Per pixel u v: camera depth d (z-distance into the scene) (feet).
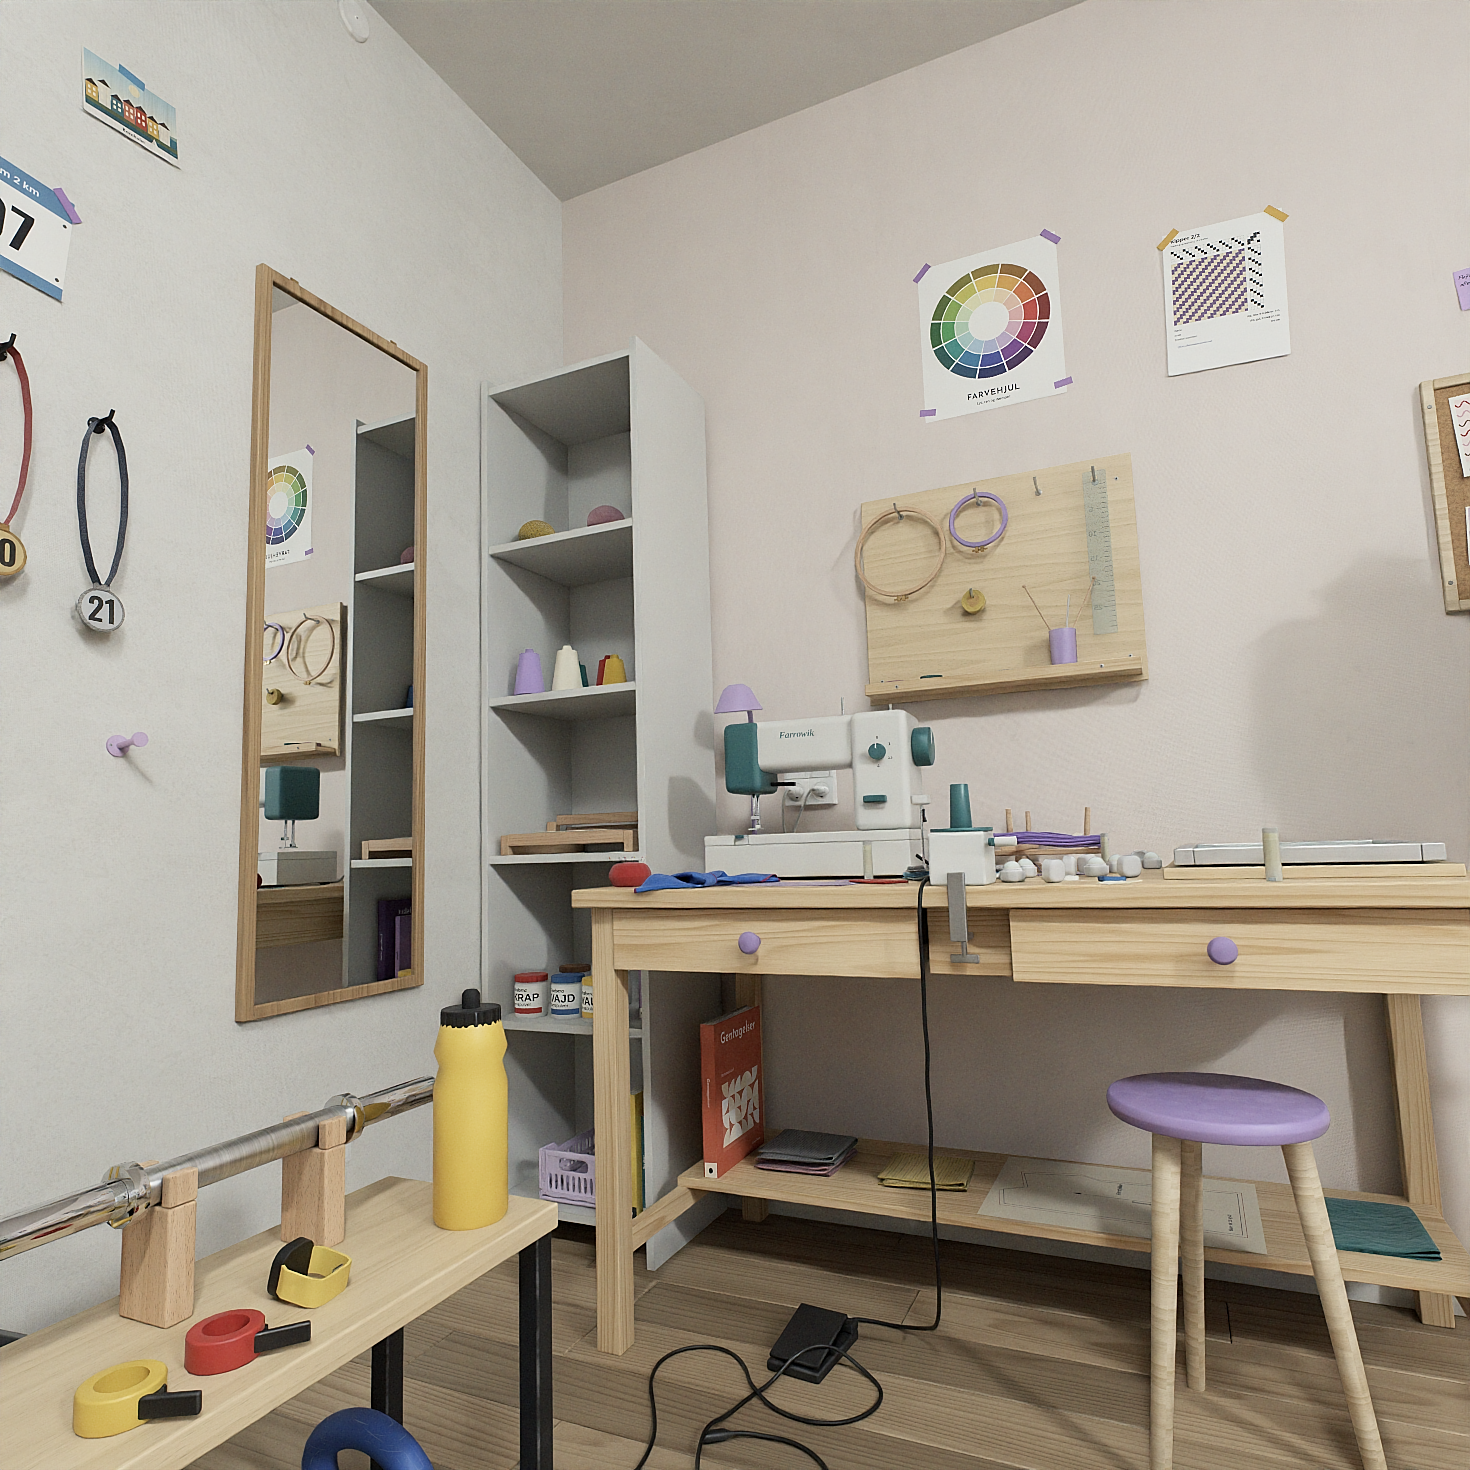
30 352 4.224
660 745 6.386
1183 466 5.963
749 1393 4.490
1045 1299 5.307
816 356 7.135
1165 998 5.740
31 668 4.130
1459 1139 5.075
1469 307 5.378
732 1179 5.653
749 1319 5.189
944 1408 4.323
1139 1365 4.621
